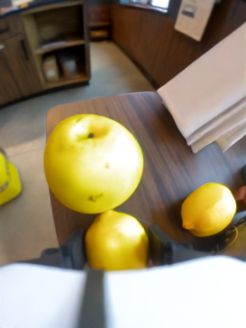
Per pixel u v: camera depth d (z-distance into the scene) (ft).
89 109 0.678
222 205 0.315
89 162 0.271
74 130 0.310
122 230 0.286
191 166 0.561
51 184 0.284
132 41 5.117
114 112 0.678
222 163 0.582
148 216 0.453
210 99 0.456
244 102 0.386
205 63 0.479
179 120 0.553
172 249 0.203
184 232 0.426
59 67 4.670
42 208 2.590
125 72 5.320
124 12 4.633
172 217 0.454
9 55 2.441
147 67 4.790
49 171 0.278
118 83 4.836
